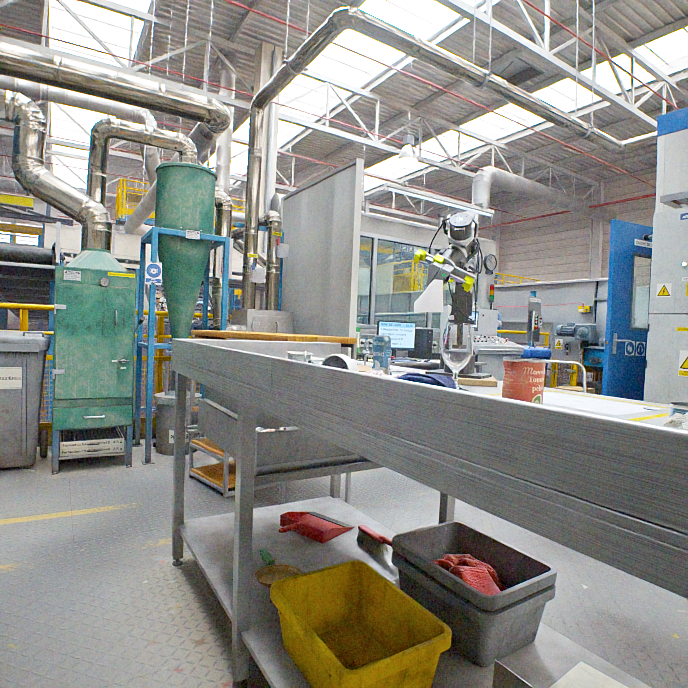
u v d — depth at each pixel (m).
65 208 3.098
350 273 3.443
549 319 7.058
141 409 3.756
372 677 0.897
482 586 1.257
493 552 1.413
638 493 0.373
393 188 4.468
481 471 0.517
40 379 2.989
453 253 1.182
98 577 1.780
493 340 5.689
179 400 1.887
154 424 4.020
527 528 0.463
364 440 0.713
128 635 1.452
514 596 1.127
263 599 1.408
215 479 2.848
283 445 1.379
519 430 0.475
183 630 1.498
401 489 3.013
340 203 3.586
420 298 1.137
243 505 1.233
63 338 2.936
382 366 1.322
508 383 0.823
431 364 4.547
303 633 1.020
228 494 2.739
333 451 1.474
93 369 3.039
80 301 2.978
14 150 2.978
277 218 4.114
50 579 1.737
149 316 3.259
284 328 3.965
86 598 1.634
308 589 1.249
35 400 2.978
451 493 0.555
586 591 1.831
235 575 1.249
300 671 1.106
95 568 1.845
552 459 0.442
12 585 1.672
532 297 6.493
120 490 2.737
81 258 3.073
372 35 2.879
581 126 4.052
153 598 1.668
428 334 5.026
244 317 3.849
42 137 3.053
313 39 3.007
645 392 3.360
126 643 1.413
